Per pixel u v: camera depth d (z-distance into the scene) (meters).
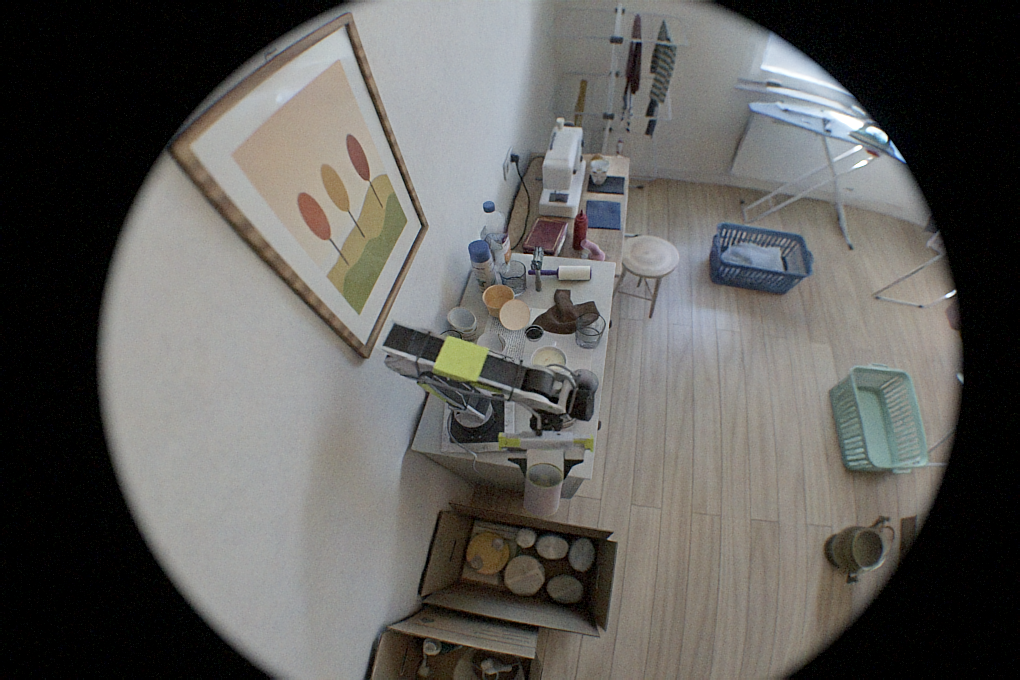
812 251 2.463
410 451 1.027
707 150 2.608
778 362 2.066
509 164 1.563
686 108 2.350
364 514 0.812
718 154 2.617
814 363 2.049
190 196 0.333
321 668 0.658
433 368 0.603
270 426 0.509
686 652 1.428
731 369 2.062
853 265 2.390
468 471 1.301
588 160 1.869
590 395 0.676
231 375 0.432
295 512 0.579
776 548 1.606
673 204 2.736
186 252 0.345
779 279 2.274
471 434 0.967
